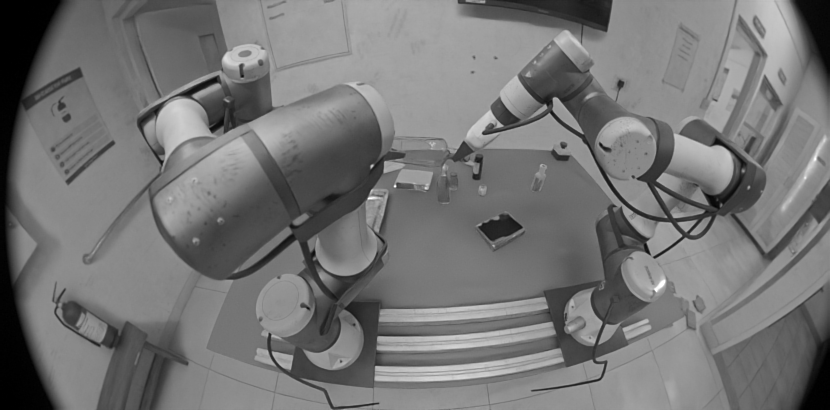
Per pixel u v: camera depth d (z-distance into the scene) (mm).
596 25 628
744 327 449
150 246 869
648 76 804
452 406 852
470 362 383
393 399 881
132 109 634
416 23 747
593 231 614
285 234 640
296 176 113
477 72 908
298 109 117
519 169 870
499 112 313
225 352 353
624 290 258
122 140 603
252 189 93
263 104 238
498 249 587
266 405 767
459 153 403
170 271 1027
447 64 882
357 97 141
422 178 783
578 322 340
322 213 153
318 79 884
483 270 541
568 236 606
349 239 230
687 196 1648
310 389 880
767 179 898
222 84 170
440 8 703
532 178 824
